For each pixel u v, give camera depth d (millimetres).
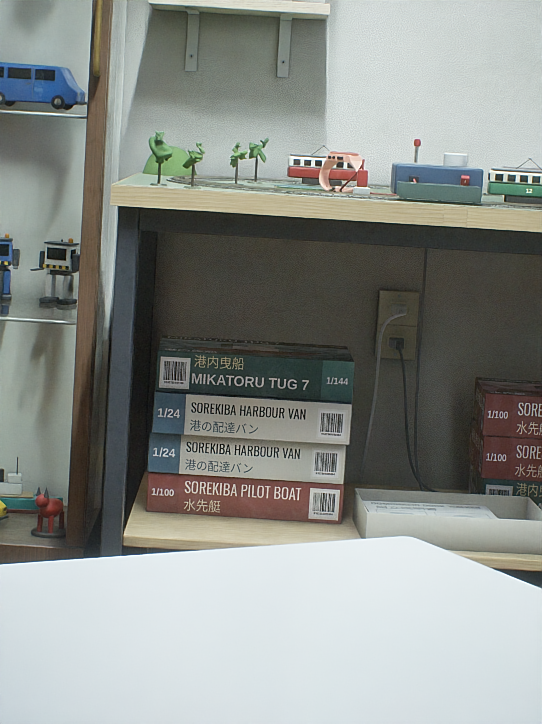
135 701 781
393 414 3311
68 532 2986
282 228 2682
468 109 3240
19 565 997
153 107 3237
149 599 945
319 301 3284
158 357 2896
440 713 791
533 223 2658
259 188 2727
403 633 912
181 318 3286
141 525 2836
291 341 3293
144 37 3221
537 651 895
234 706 783
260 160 3250
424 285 3080
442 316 3288
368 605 960
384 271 3277
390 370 3300
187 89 3233
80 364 2950
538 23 3221
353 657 865
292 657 859
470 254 3274
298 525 2906
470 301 3285
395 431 3315
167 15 3216
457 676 846
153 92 3234
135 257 2682
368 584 1004
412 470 3235
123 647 858
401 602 971
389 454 3321
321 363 2903
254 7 3048
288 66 3224
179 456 2919
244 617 922
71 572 990
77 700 777
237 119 3241
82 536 2987
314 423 2900
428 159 3252
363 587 997
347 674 838
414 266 3276
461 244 2686
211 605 941
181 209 2652
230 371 2902
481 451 3031
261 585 988
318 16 3113
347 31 3222
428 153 3250
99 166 2909
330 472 2920
